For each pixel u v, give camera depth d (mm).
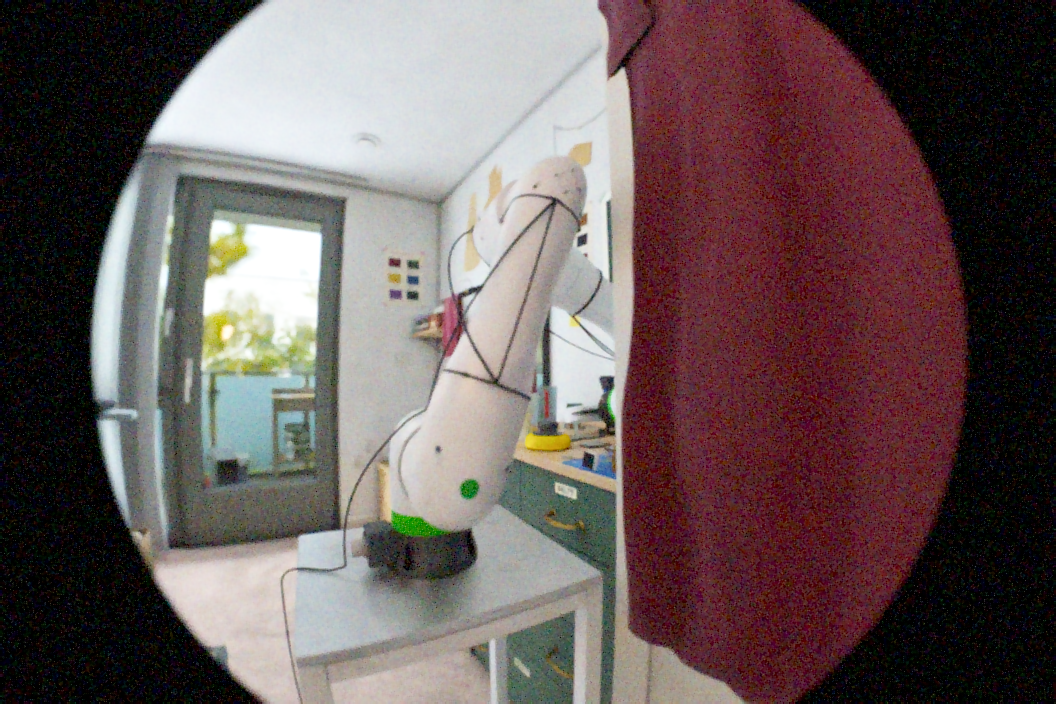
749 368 348
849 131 274
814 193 314
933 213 222
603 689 747
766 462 337
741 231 354
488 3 1252
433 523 428
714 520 371
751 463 346
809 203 319
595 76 1501
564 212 502
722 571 357
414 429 524
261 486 2259
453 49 1473
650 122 457
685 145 418
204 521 2049
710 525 377
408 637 424
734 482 354
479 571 585
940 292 219
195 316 2096
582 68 1570
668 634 423
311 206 2499
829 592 287
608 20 521
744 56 348
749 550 341
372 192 2698
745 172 351
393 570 571
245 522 2182
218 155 2044
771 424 336
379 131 2022
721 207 370
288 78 1541
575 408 941
